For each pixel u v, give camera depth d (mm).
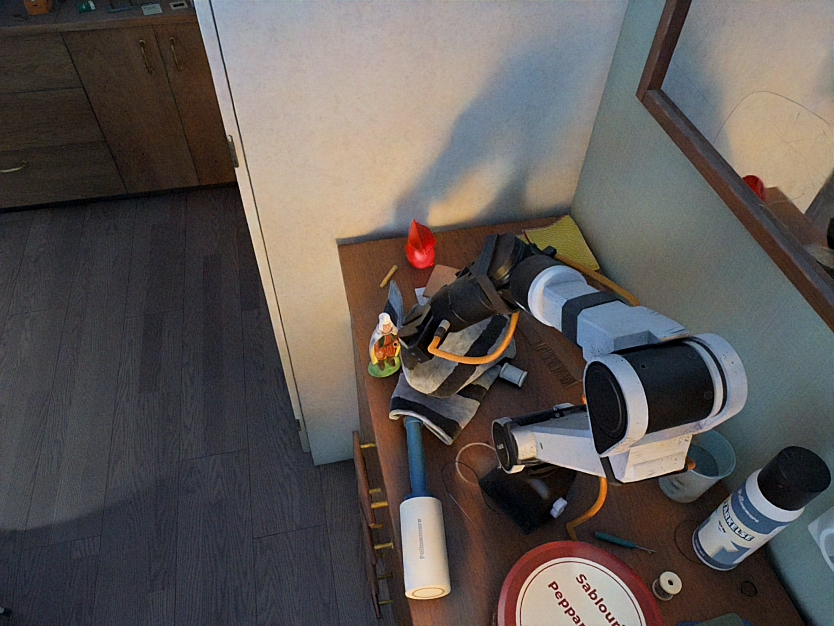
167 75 2085
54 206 2434
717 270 784
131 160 2285
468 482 806
